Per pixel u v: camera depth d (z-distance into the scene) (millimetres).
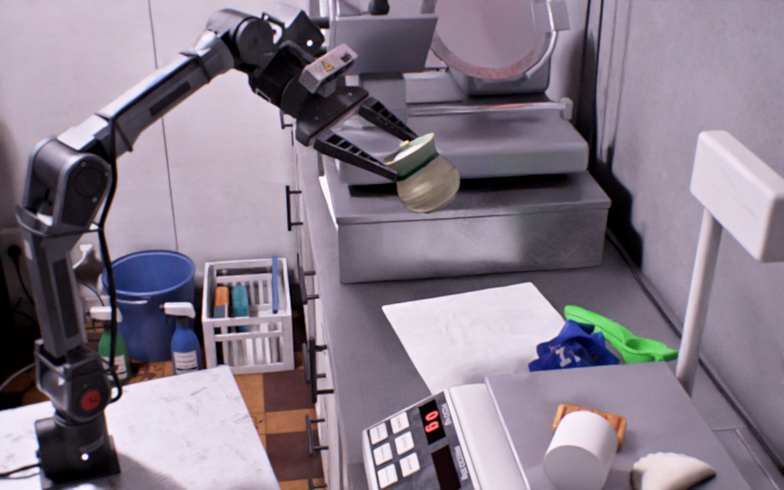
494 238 1684
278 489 1256
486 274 1717
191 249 3182
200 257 3200
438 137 1723
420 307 1617
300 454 2664
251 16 1211
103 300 3209
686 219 1542
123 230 3117
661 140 1618
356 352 1501
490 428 1164
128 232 3123
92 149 1122
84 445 1251
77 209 1109
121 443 1334
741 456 1293
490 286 1680
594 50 1908
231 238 3184
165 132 2982
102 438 1267
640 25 1675
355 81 1974
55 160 1106
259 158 3067
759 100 1295
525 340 1532
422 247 1672
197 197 3099
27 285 3159
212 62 1195
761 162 1039
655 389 1201
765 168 1025
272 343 2957
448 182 1223
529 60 1840
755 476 1259
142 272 3155
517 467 1103
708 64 1434
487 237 1681
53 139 1139
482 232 1675
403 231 1652
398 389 1418
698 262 1157
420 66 1778
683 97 1525
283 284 3244
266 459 1307
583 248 1721
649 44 1642
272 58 1261
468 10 1857
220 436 1349
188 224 3138
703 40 1444
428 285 1682
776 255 1002
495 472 1095
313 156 2180
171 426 1367
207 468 1291
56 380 1219
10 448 1323
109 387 1233
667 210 1613
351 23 1607
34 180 1139
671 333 1554
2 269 3047
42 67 2838
